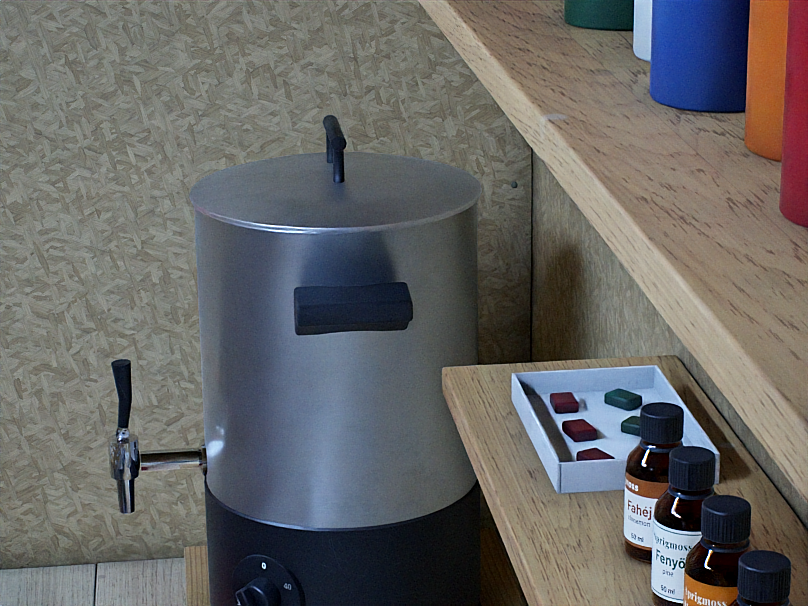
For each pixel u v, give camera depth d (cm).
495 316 205.3
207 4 192.1
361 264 159.2
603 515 119.7
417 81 196.9
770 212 70.7
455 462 169.6
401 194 162.9
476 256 169.0
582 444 129.2
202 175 197.1
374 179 166.3
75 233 197.4
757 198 72.5
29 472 204.3
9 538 206.2
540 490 123.4
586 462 122.4
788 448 53.0
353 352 161.3
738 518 98.8
